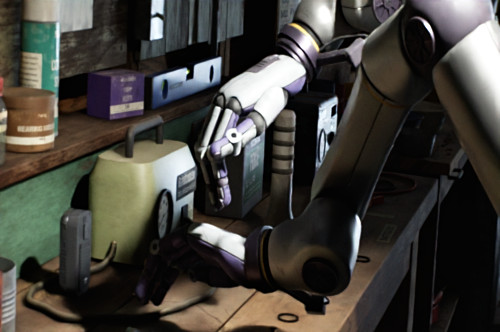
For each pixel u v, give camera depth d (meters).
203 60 2.426
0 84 1.536
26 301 1.512
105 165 1.707
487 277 4.408
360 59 1.277
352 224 1.257
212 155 1.240
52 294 1.567
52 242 1.718
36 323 1.452
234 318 1.530
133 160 1.717
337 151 1.234
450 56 1.048
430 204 2.431
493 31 1.055
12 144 1.646
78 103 2.268
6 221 1.570
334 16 1.324
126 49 2.220
